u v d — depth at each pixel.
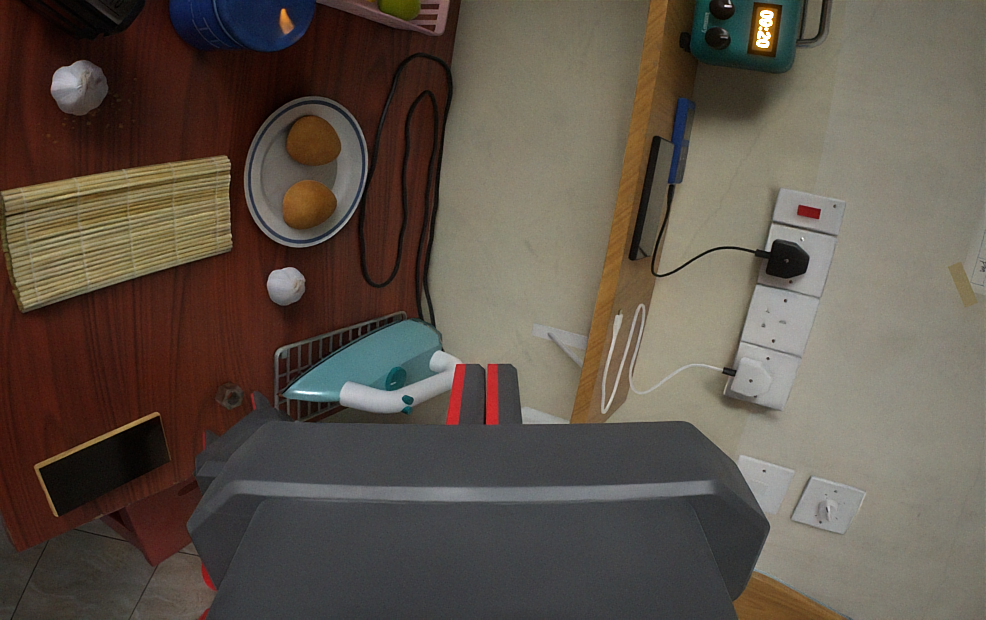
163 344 0.587
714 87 0.722
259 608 0.078
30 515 0.475
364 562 0.089
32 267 0.428
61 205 0.437
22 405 0.453
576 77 0.808
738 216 0.750
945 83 0.576
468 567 0.088
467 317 0.995
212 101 0.549
